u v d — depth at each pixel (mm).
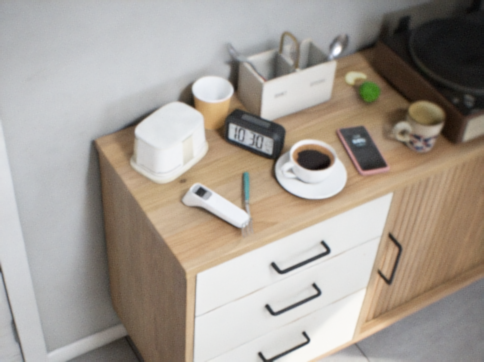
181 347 1887
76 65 1715
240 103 1956
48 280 2168
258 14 1862
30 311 2201
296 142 1874
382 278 2108
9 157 1803
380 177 1810
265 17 1880
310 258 1790
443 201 2047
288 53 1930
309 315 2046
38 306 2223
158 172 1769
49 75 1698
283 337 2060
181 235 1693
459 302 2607
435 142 1888
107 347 2483
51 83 1716
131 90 1843
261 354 2044
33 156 1837
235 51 1873
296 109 1936
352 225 1844
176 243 1679
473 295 2626
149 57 1799
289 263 1824
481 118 1824
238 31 1871
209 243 1681
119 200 1897
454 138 1858
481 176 2061
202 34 1825
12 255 2013
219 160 1832
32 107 1736
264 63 1915
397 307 2348
